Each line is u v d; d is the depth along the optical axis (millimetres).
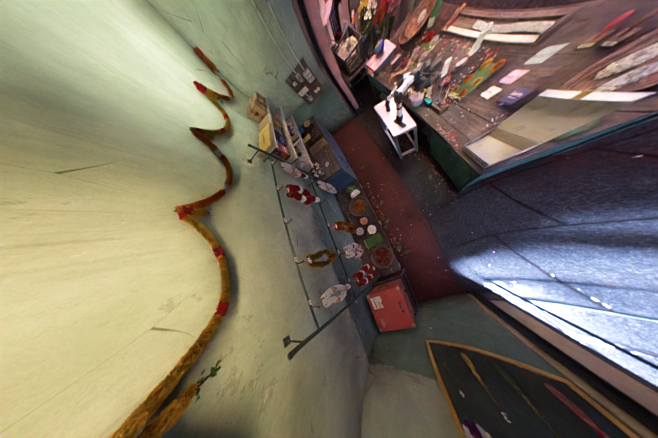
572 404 783
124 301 452
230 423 506
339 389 828
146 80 886
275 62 1656
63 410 396
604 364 965
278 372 630
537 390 847
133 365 433
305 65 1771
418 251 1989
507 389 845
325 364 827
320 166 2226
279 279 951
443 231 1820
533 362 946
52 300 421
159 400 417
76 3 904
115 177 565
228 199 927
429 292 1787
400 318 1333
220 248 694
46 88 626
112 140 625
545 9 1234
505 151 1114
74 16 854
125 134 661
